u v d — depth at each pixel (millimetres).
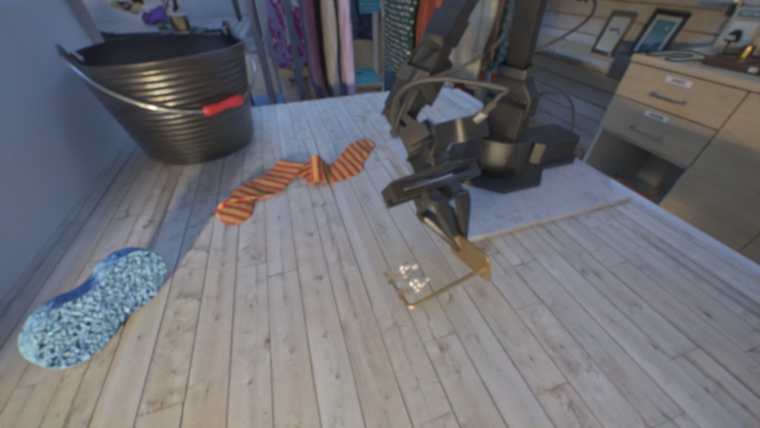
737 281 414
